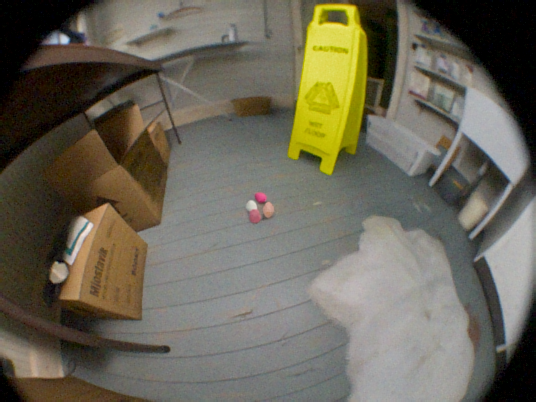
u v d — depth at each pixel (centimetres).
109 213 37.2
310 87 51.7
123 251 41.6
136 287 43.6
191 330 39.2
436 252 39.9
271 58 112.9
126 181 42.6
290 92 155.9
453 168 50.3
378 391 20.1
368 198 64.1
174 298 45.0
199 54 86.2
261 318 40.7
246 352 35.3
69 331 10.4
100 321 38.4
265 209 56.3
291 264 49.4
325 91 48.8
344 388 25.3
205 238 57.5
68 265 24.9
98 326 37.1
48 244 41.3
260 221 60.1
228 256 52.7
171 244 57.0
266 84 143.2
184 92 129.6
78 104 39.3
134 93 106.0
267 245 54.0
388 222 53.4
